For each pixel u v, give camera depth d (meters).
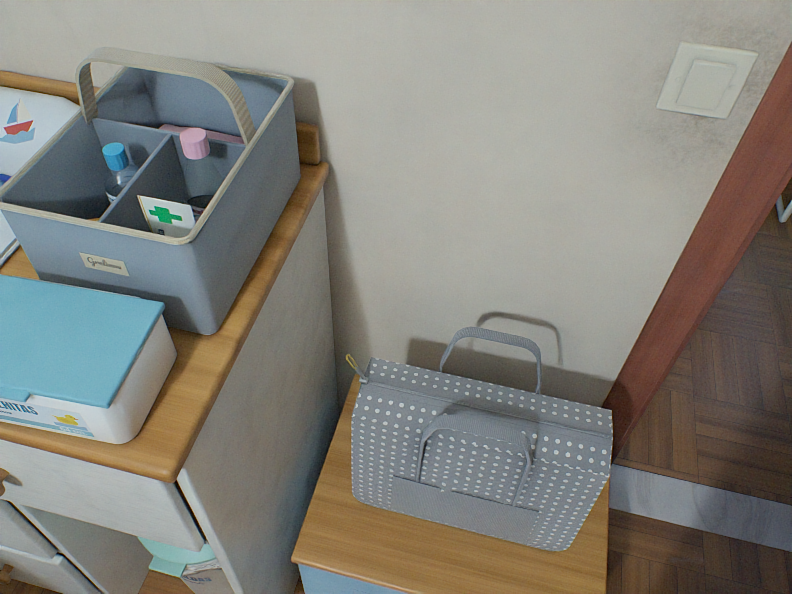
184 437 0.650
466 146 0.882
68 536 1.075
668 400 1.732
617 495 1.555
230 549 0.892
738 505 1.547
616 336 1.088
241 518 0.913
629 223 0.910
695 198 0.855
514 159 0.878
